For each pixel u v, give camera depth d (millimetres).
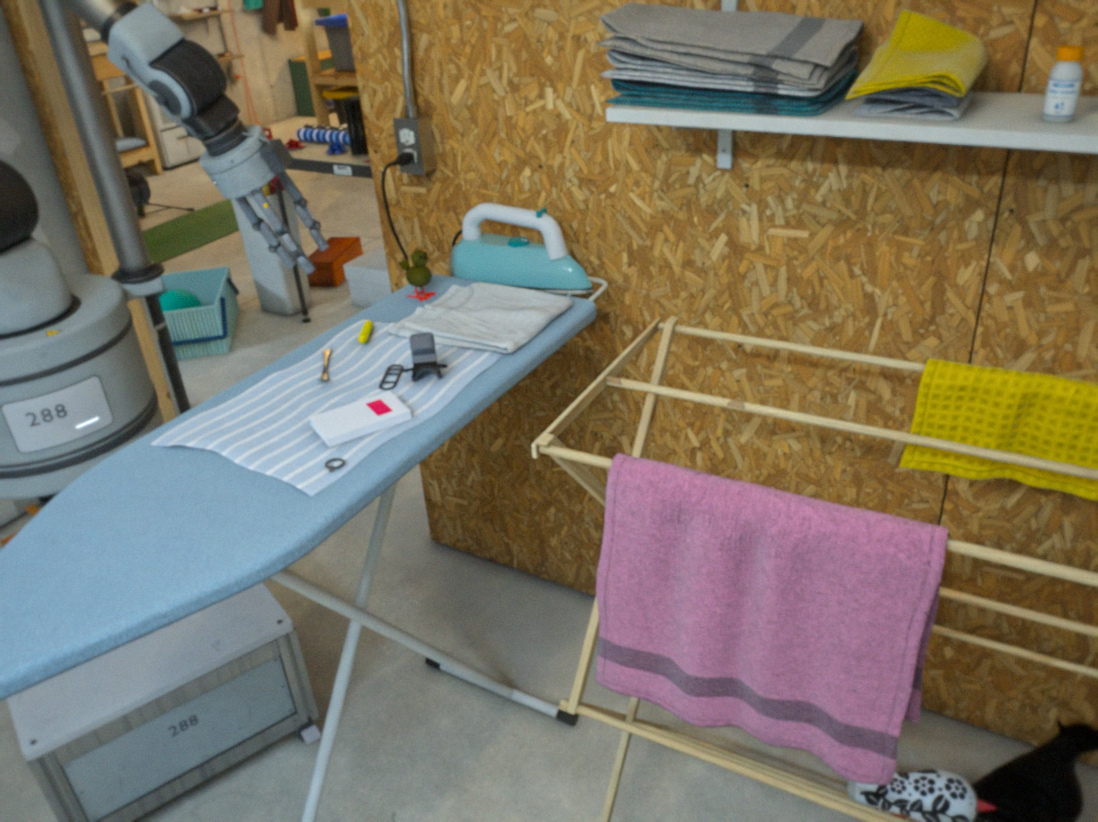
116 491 1137
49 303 1416
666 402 1811
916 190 1383
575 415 1186
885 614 956
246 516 1072
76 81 1421
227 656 1658
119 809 1639
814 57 1181
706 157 1532
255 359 3501
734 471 1803
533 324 1458
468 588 2259
